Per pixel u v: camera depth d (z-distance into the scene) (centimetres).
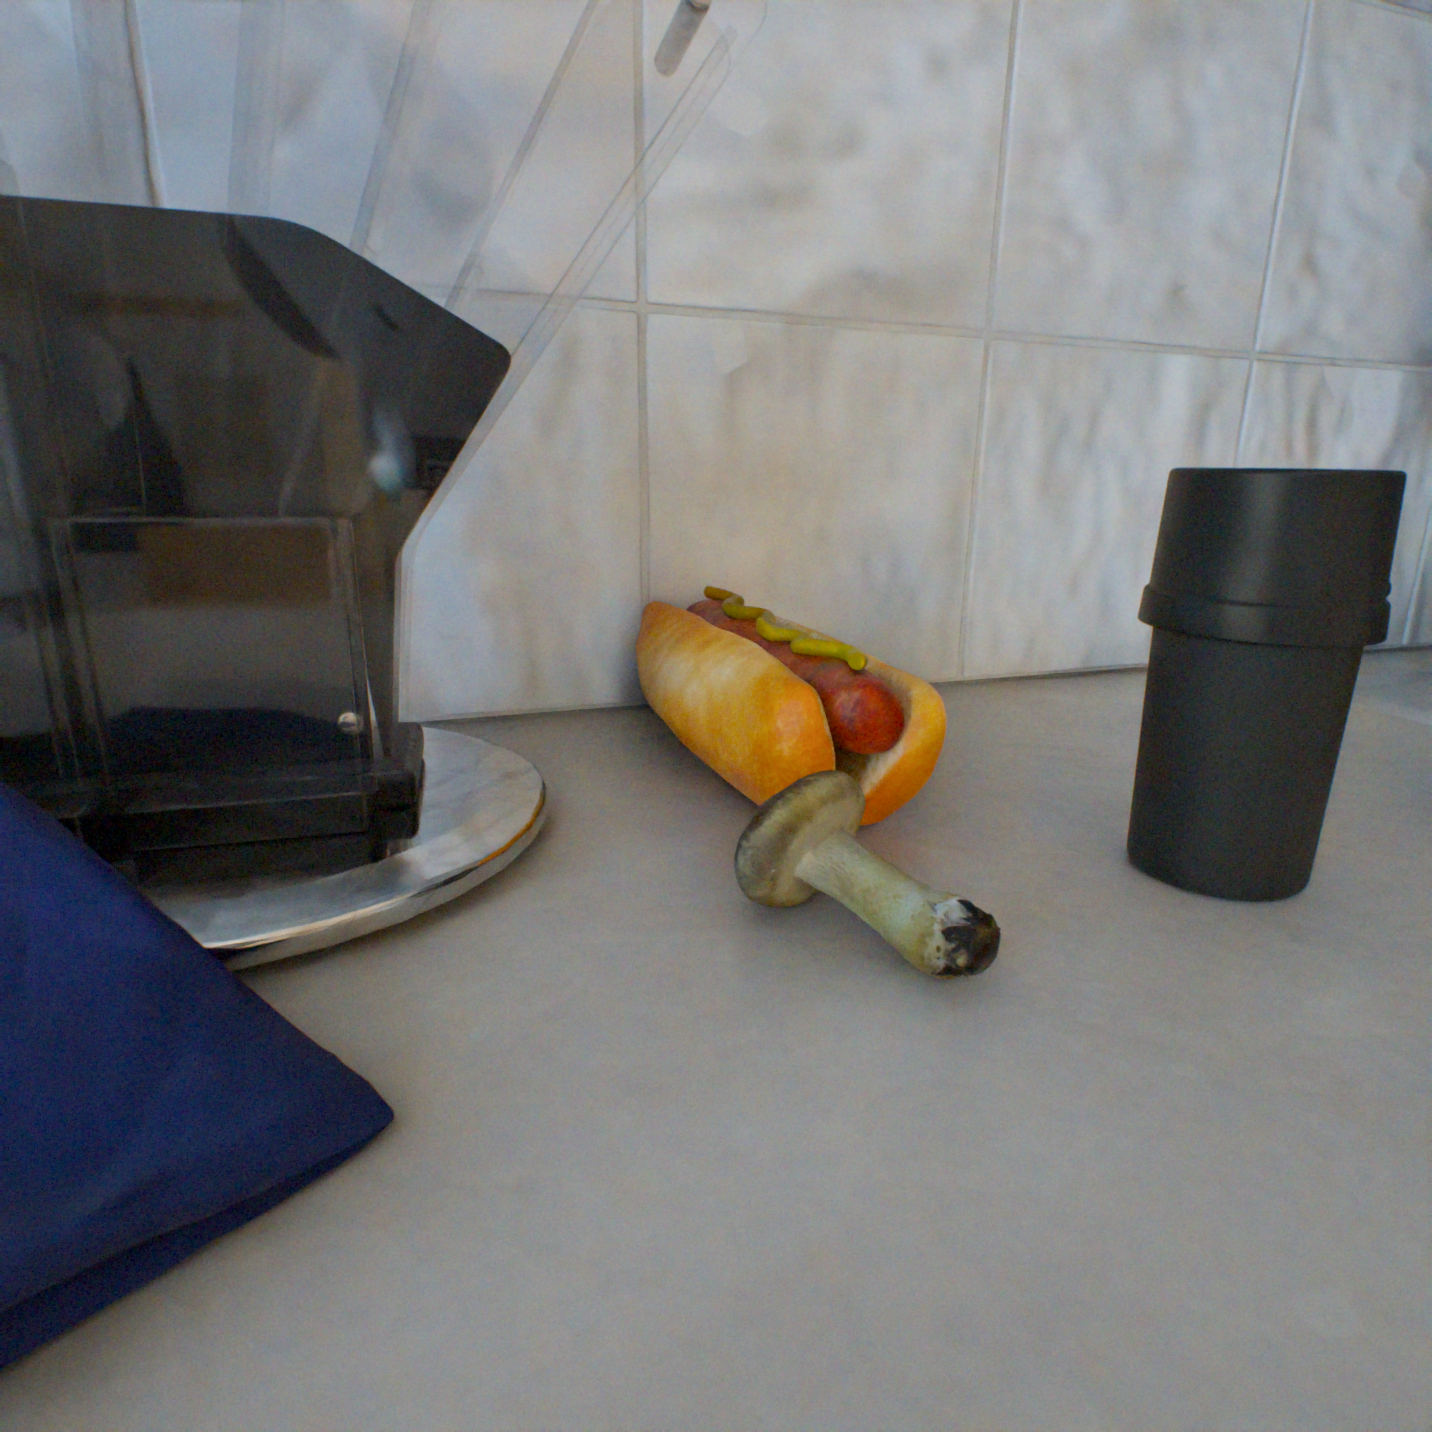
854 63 32.9
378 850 19.6
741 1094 14.2
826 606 38.2
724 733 24.7
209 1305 10.5
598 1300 10.7
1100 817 25.9
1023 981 17.5
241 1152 11.5
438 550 32.3
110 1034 14.0
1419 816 26.4
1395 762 31.4
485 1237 11.5
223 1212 11.5
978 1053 15.3
